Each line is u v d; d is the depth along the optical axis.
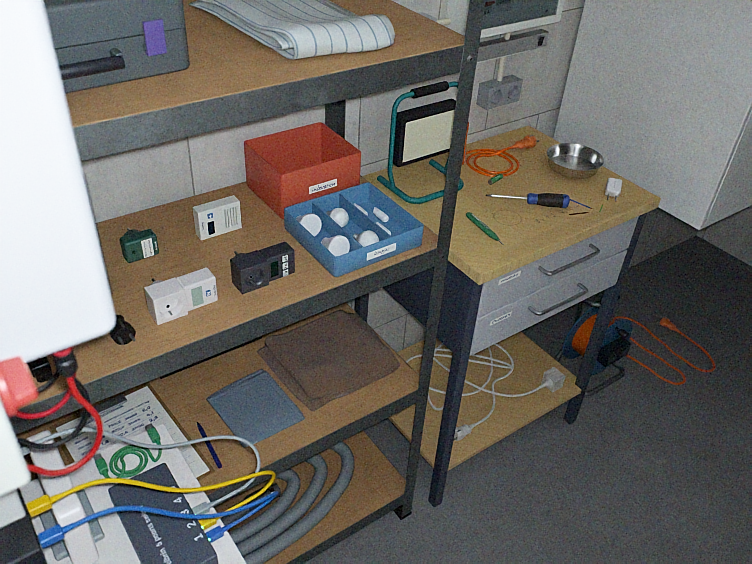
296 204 1.459
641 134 1.944
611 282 1.963
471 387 2.233
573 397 2.297
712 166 1.804
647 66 1.863
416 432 1.816
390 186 1.766
